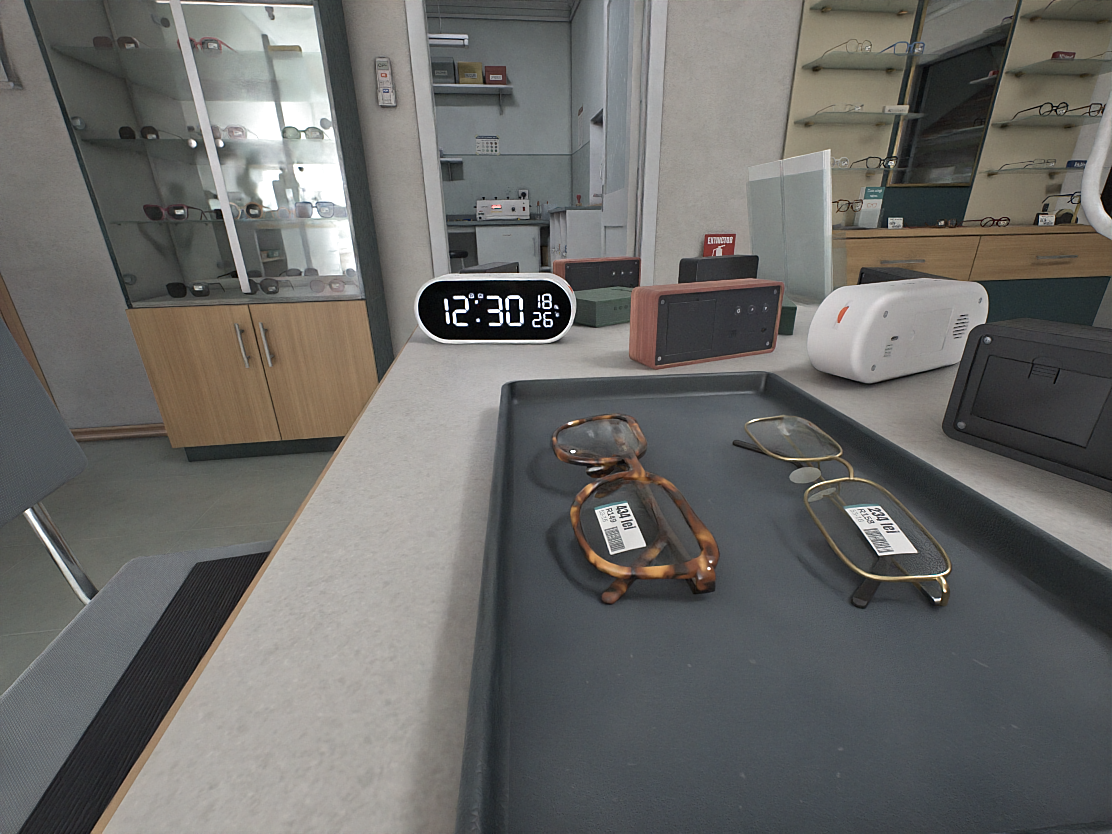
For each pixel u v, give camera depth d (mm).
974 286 414
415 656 156
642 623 158
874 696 132
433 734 132
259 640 163
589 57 3728
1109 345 231
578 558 189
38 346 2052
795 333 586
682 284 469
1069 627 153
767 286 474
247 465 1952
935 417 333
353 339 1844
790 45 2045
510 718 128
